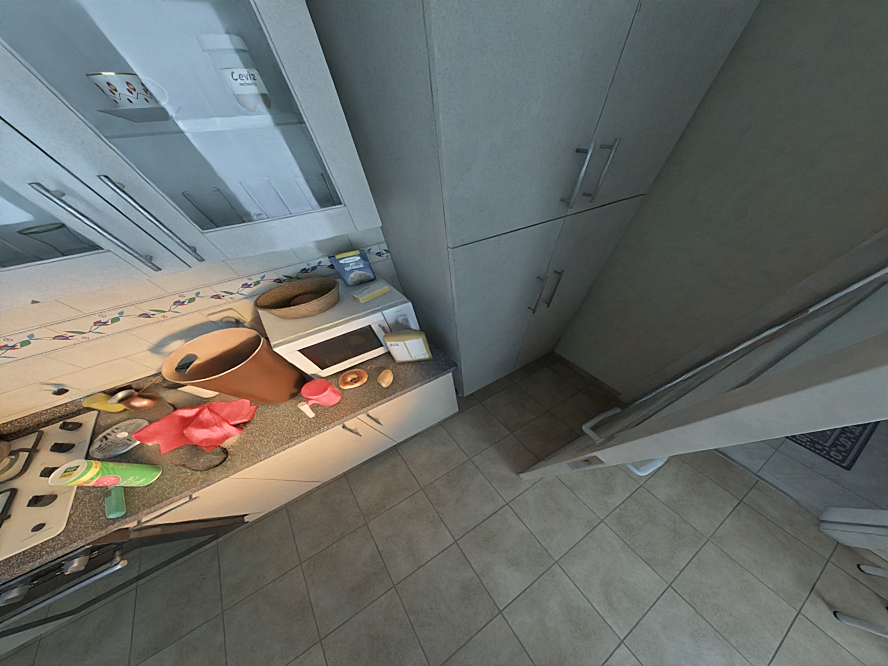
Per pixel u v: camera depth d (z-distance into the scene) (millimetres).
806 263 735
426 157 498
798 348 439
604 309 1380
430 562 1155
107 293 699
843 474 1336
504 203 614
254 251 552
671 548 1152
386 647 980
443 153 457
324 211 562
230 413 833
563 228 812
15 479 713
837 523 1145
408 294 1209
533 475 1110
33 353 716
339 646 987
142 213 401
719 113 695
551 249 869
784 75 592
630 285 1185
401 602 1067
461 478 1407
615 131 619
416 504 1326
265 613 1061
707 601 1028
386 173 662
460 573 1124
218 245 512
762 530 1184
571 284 1174
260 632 1023
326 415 824
